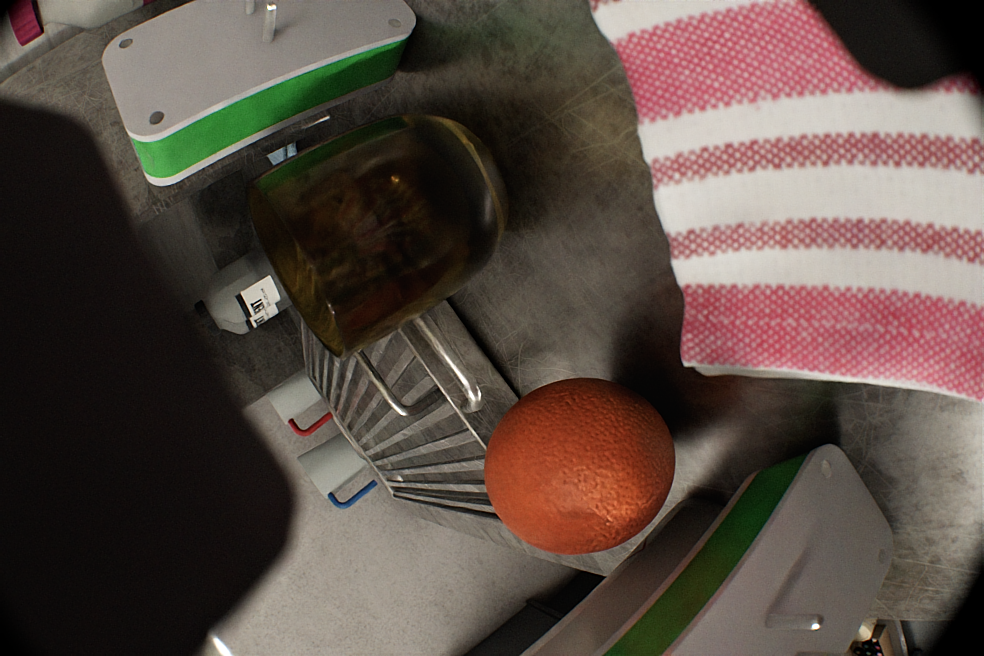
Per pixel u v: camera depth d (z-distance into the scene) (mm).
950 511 89
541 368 253
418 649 1010
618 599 168
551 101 150
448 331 288
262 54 147
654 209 143
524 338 250
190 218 635
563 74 139
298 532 1023
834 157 78
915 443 97
